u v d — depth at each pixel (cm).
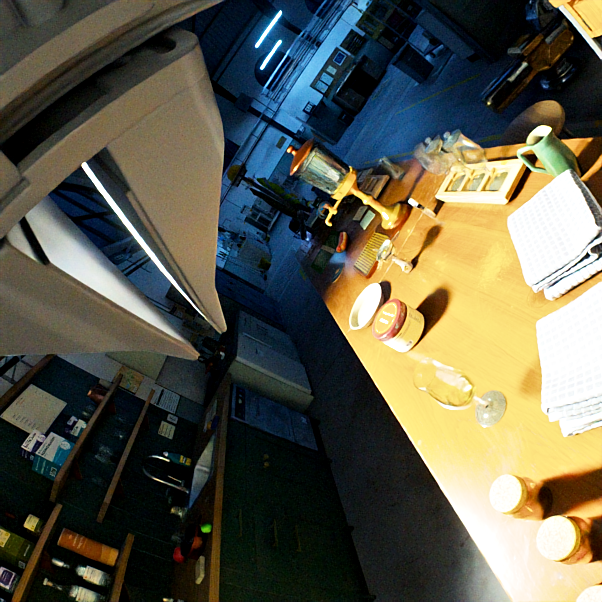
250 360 324.8
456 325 68.3
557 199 48.7
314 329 431.5
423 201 107.8
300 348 442.8
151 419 259.6
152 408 271.9
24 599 93.2
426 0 293.8
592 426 34.7
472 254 73.9
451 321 70.2
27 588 95.1
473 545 126.1
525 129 119.2
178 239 6.8
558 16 186.0
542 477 37.9
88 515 156.7
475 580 115.3
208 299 9.3
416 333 76.1
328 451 268.0
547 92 221.5
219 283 542.6
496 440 47.3
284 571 140.1
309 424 285.3
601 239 39.8
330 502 205.8
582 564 27.5
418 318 77.1
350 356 315.9
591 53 187.1
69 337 6.0
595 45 84.3
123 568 126.1
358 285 122.2
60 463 157.7
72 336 6.0
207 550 131.0
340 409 285.1
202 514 160.6
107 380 268.9
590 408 32.5
